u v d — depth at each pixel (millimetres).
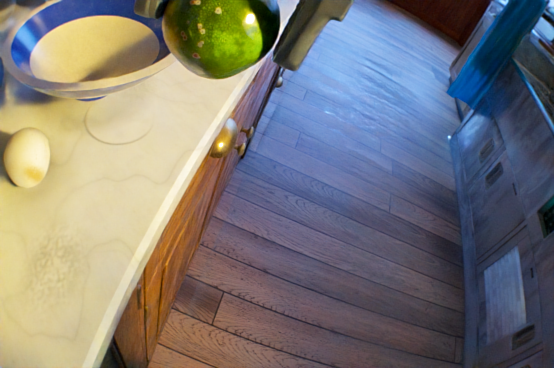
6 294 173
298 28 127
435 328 1395
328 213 1589
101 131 287
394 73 2759
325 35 2745
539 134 1394
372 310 1357
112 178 265
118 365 393
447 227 1825
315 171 1721
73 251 217
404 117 2357
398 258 1570
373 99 2346
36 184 224
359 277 1436
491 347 1189
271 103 1926
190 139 318
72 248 218
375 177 1851
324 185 1685
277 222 1467
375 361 1217
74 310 193
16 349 155
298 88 2105
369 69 2623
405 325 1360
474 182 1888
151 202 266
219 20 123
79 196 243
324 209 1595
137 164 281
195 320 1105
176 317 1087
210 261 1259
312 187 1651
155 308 593
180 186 290
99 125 290
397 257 1571
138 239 243
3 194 213
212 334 1096
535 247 1196
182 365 993
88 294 204
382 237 1614
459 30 4360
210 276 1224
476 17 4071
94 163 266
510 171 1568
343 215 1613
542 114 1403
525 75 1636
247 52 136
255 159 1635
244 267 1293
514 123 1644
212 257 1272
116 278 219
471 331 1385
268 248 1378
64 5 285
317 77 2263
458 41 4463
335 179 1735
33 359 158
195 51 131
